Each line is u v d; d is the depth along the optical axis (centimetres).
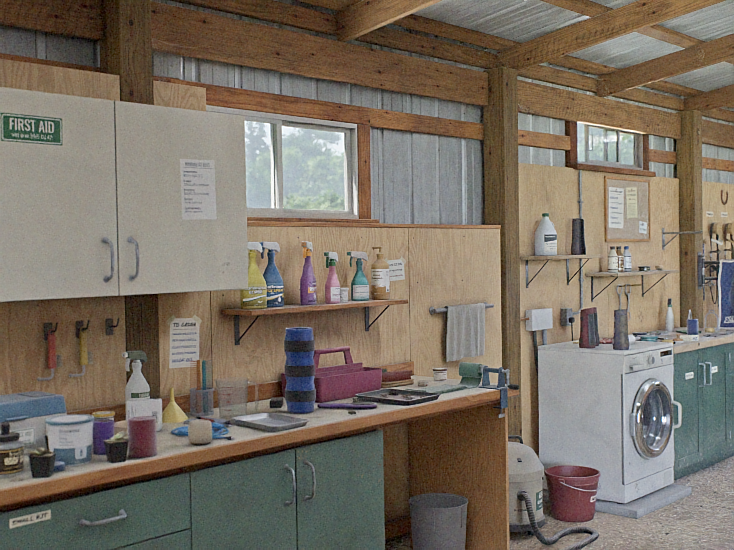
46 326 329.5
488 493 438.8
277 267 407.7
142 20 357.5
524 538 485.6
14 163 287.5
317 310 398.8
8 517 257.1
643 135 680.6
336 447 349.0
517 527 479.3
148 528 289.7
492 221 537.2
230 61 401.5
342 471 351.3
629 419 527.5
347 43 452.9
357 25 443.2
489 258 520.6
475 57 533.6
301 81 441.9
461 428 448.2
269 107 422.3
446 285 493.0
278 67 421.0
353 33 445.0
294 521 333.9
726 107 797.0
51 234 296.4
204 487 305.1
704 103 718.1
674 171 726.3
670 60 597.4
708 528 497.5
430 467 461.6
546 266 584.9
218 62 406.5
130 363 354.4
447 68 509.1
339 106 454.5
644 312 679.3
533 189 573.9
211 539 307.3
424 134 507.5
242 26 406.0
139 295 357.1
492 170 536.1
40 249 293.8
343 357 437.5
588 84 624.2
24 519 260.4
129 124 316.8
